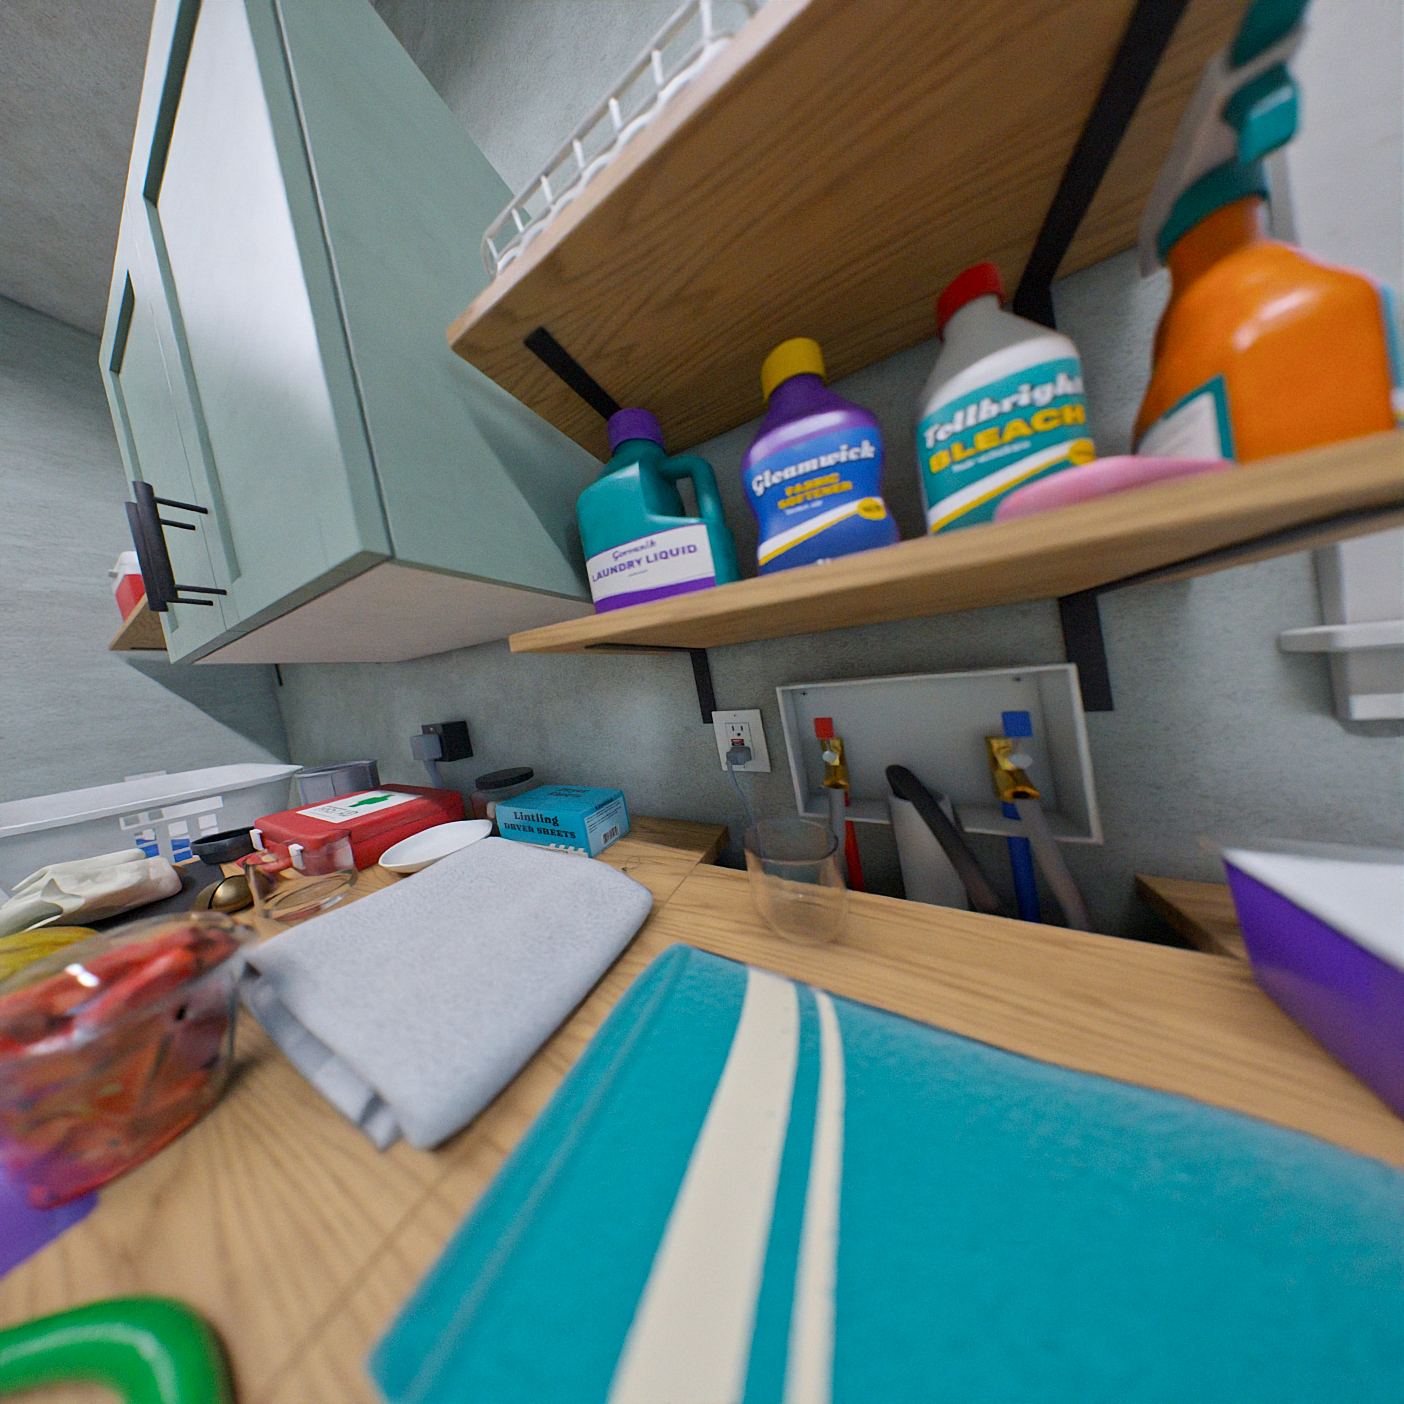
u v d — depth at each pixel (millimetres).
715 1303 111
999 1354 99
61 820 561
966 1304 107
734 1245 122
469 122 566
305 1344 121
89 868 443
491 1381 102
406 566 276
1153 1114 144
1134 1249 113
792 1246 121
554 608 470
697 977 232
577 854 438
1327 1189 118
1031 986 219
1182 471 141
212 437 382
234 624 398
